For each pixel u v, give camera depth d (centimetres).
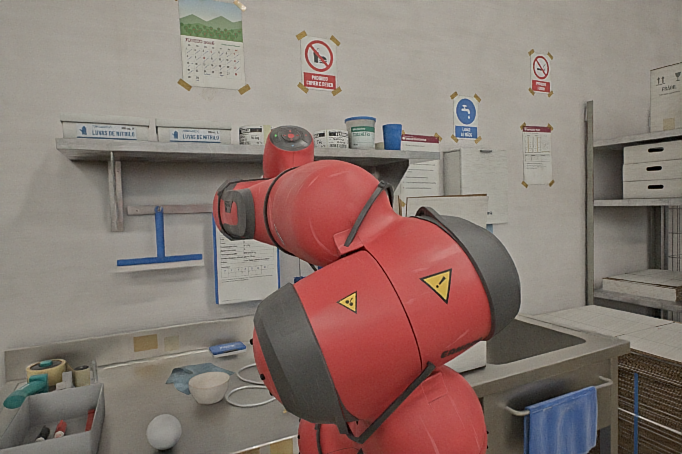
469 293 30.7
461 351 32.2
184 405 103.7
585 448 126.4
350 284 30.5
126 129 115.0
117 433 91.6
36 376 111.2
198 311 146.5
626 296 218.9
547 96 221.3
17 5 122.2
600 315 201.7
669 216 274.9
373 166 175.3
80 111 129.7
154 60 138.5
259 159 140.5
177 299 143.4
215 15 146.4
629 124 253.4
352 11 169.9
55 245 127.7
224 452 82.7
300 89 161.0
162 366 129.8
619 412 162.3
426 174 187.9
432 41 187.7
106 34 132.3
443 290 30.2
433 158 155.8
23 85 123.3
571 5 227.8
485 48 201.6
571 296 233.7
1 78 121.0
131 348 134.3
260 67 154.0
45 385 111.5
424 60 186.1
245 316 150.2
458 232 33.1
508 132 209.6
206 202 146.8
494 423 117.4
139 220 137.7
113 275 134.7
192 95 143.9
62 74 127.4
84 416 98.6
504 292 31.4
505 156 192.5
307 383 28.5
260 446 84.9
